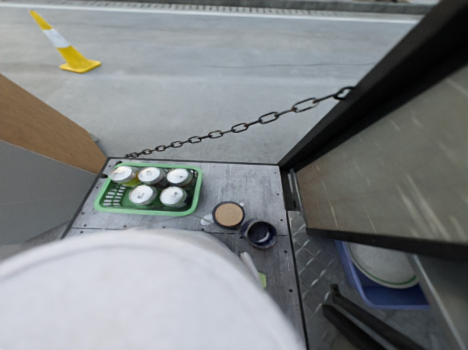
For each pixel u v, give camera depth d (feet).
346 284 1.225
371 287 1.209
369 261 1.261
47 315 0.345
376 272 1.211
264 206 1.550
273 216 1.498
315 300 1.166
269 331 0.336
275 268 1.268
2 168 1.238
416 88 0.659
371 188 0.840
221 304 0.365
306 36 7.149
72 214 2.357
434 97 0.608
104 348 0.321
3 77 1.852
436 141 0.593
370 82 0.718
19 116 1.489
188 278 0.389
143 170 1.323
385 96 0.756
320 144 1.243
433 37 0.513
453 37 0.511
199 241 0.533
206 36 6.750
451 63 0.559
